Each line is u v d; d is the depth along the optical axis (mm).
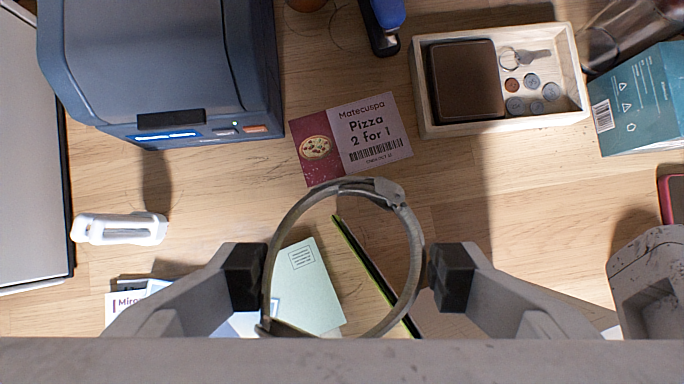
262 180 347
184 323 75
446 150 354
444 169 351
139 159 347
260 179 347
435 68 338
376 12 315
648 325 116
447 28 372
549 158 354
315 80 362
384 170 350
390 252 339
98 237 236
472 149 354
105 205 341
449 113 332
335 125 354
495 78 338
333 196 345
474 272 82
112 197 342
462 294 86
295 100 358
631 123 315
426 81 355
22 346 50
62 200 327
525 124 335
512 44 362
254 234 339
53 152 326
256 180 346
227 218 341
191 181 345
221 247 94
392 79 363
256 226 340
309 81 361
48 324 325
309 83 361
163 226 311
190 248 336
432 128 327
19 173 287
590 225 345
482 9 375
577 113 332
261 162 349
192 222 340
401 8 311
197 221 340
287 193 345
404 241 340
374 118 356
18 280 269
